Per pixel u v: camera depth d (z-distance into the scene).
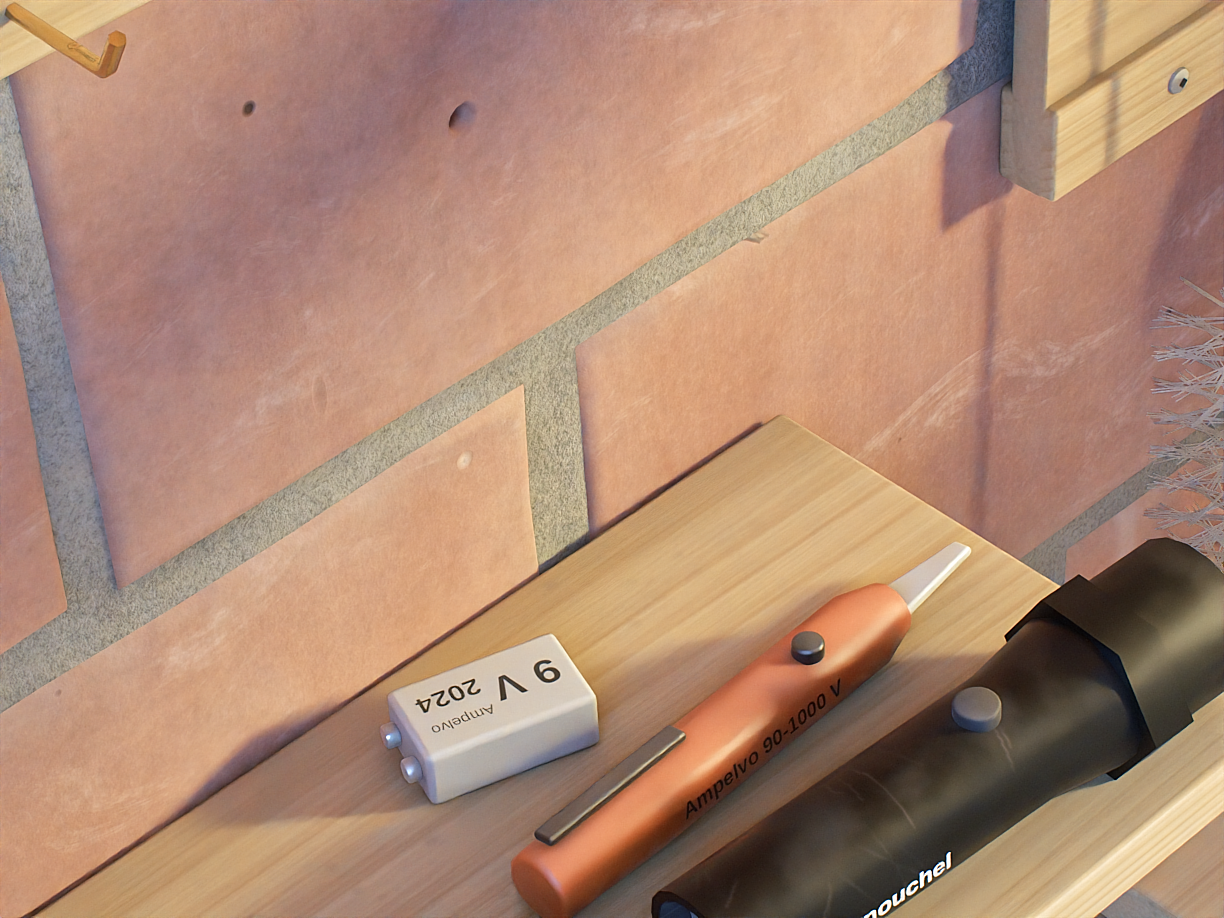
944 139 0.873
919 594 0.799
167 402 0.717
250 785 0.787
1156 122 0.898
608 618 0.820
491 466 0.805
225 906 0.759
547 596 0.828
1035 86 0.864
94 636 0.741
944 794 0.723
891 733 0.739
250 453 0.743
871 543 0.832
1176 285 0.991
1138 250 0.967
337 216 0.726
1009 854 0.749
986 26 0.864
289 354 0.737
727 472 0.857
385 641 0.809
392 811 0.777
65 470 0.709
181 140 0.684
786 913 0.704
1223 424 1.057
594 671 0.806
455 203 0.751
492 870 0.760
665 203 0.803
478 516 0.811
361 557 0.788
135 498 0.725
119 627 0.745
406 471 0.784
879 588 0.794
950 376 0.929
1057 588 0.754
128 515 0.726
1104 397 0.993
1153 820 0.754
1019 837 0.753
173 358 0.712
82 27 0.634
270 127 0.700
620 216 0.793
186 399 0.721
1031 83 0.865
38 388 0.692
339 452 0.764
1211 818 0.772
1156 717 0.741
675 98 0.787
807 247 0.854
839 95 0.830
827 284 0.867
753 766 0.764
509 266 0.774
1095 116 0.876
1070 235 0.937
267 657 0.781
